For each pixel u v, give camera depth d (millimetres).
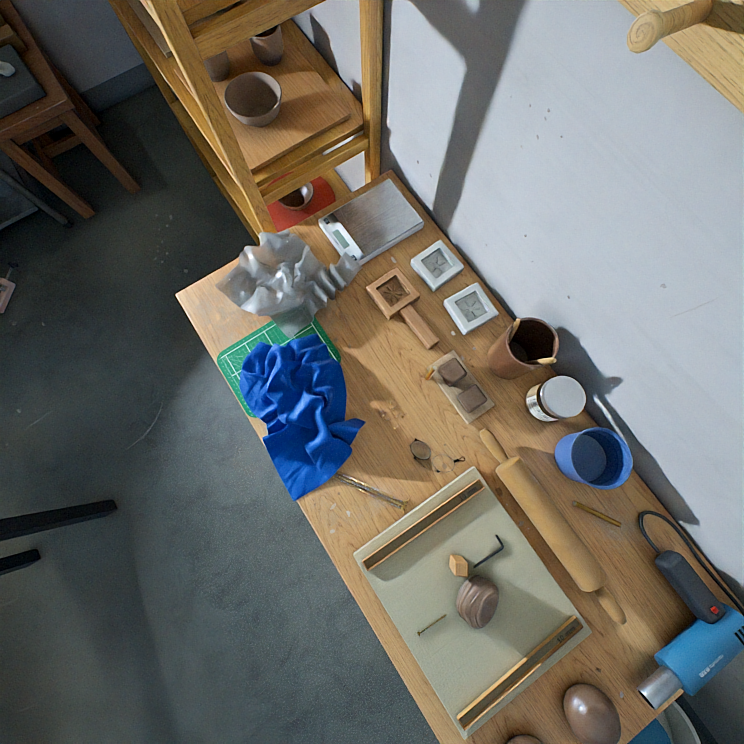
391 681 1343
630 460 670
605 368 649
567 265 589
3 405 1579
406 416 766
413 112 709
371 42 651
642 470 724
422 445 752
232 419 1563
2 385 1599
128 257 1738
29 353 1632
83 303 1686
